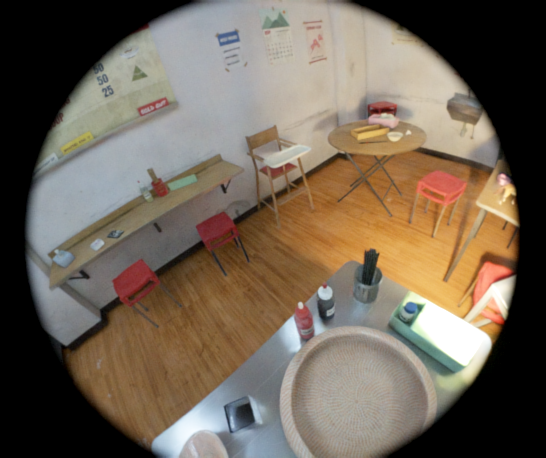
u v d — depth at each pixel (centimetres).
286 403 54.2
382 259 178.1
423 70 225.1
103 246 140.6
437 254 168.8
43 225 133.6
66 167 131.1
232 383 67.8
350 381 59.9
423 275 158.7
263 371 68.9
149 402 130.5
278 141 220.7
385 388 56.4
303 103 239.9
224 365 142.3
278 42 187.2
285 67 205.0
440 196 218.0
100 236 151.8
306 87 232.2
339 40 217.8
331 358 66.5
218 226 179.9
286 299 170.1
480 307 87.3
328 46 223.8
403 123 195.3
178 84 155.3
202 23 142.1
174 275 214.8
